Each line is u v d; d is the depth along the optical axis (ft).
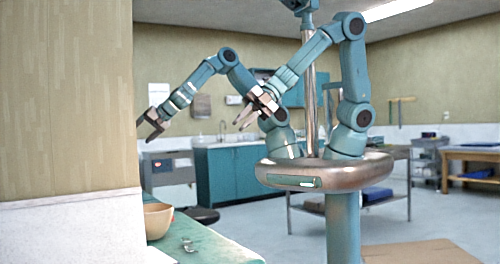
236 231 12.498
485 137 16.997
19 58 1.863
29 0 1.877
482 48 16.775
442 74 18.750
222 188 16.095
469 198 15.486
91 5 2.092
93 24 2.105
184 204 15.157
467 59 17.489
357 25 3.645
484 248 9.387
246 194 16.829
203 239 4.331
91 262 2.092
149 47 15.972
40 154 1.945
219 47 18.064
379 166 4.338
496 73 16.312
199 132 17.055
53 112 1.985
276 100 3.530
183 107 4.185
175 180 14.897
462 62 17.732
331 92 5.056
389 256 9.391
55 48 1.980
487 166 16.995
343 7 15.369
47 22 1.945
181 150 15.032
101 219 2.133
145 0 13.043
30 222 1.889
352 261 5.061
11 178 1.850
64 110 2.022
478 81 17.109
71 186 2.051
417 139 18.273
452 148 16.143
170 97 4.122
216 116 18.044
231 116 18.542
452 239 10.369
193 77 4.317
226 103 18.252
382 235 11.269
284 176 4.322
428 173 18.068
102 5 2.132
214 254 3.799
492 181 14.746
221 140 17.605
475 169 17.535
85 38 2.081
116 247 2.185
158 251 3.867
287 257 9.811
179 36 16.805
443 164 16.617
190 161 15.284
